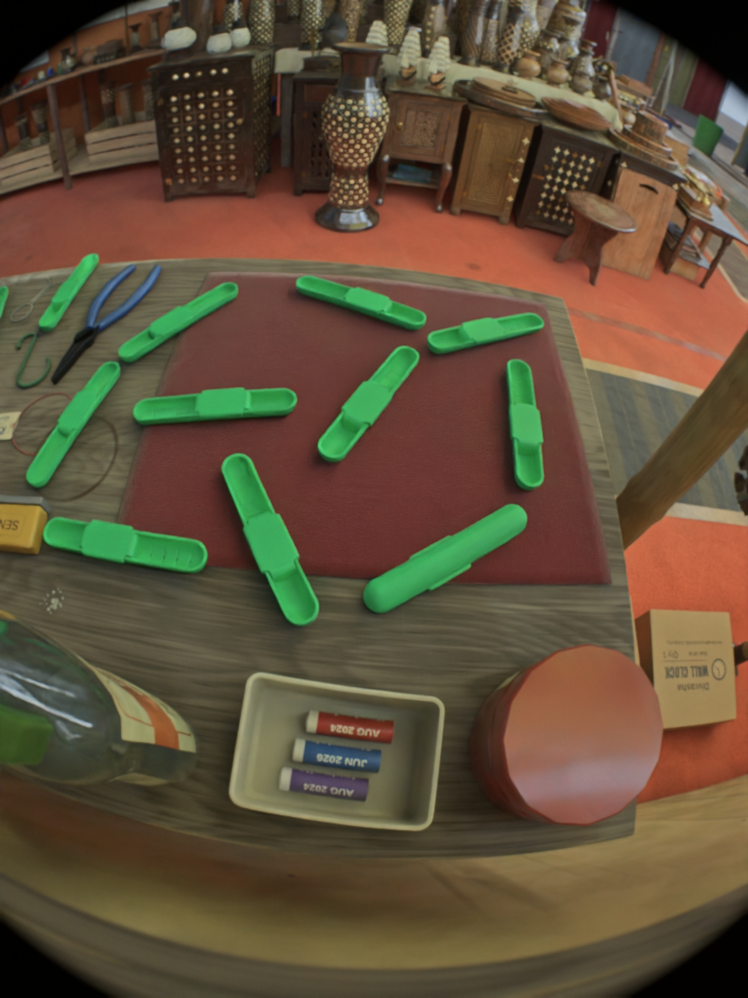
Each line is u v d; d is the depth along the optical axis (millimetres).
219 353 412
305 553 331
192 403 377
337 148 1519
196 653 294
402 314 447
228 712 279
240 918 226
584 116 1435
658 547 1240
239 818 247
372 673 299
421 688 296
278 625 309
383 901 306
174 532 330
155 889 244
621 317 1737
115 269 476
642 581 1186
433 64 1358
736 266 2326
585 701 237
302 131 1668
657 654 997
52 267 1668
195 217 1851
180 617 304
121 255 1698
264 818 249
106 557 301
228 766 262
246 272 472
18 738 83
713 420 302
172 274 471
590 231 1693
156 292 455
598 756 222
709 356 1716
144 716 197
